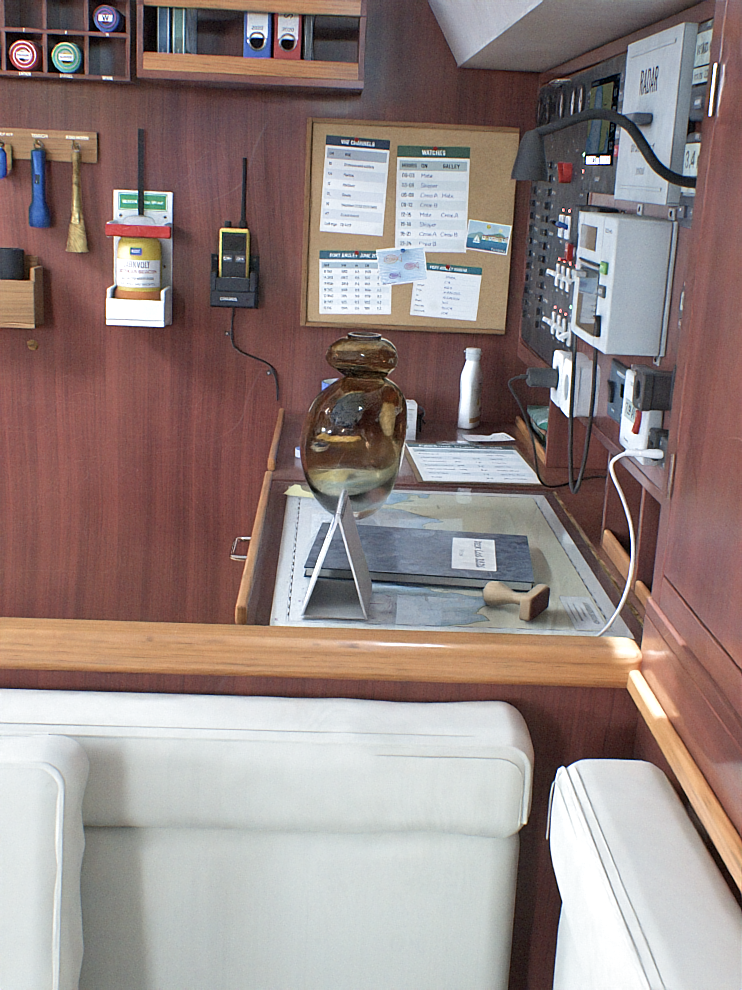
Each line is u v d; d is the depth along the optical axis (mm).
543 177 1306
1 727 1062
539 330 2386
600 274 1534
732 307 946
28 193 2542
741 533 907
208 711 1099
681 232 1455
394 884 1111
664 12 1534
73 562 2743
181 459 2693
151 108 2508
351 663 1142
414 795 1075
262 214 2568
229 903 1107
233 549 1753
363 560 1574
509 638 1167
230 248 2533
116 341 2624
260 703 1120
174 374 2645
